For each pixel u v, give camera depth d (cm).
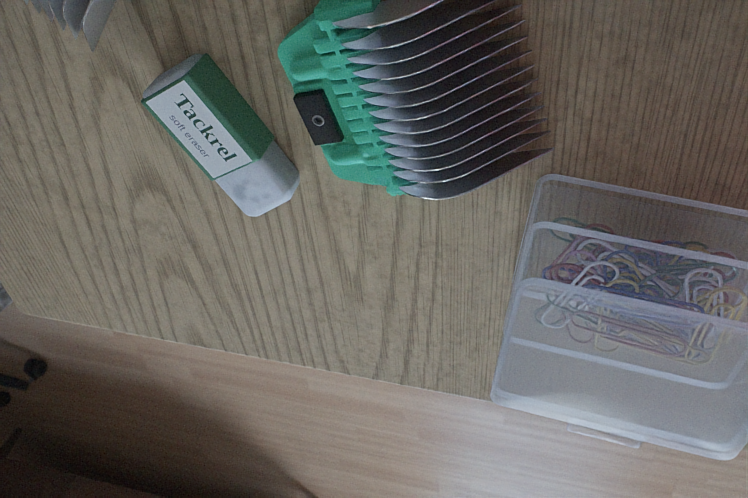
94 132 22.9
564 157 18.6
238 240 24.7
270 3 17.8
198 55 19.3
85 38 20.3
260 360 170.6
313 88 18.2
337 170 20.1
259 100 20.1
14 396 226.3
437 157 18.2
